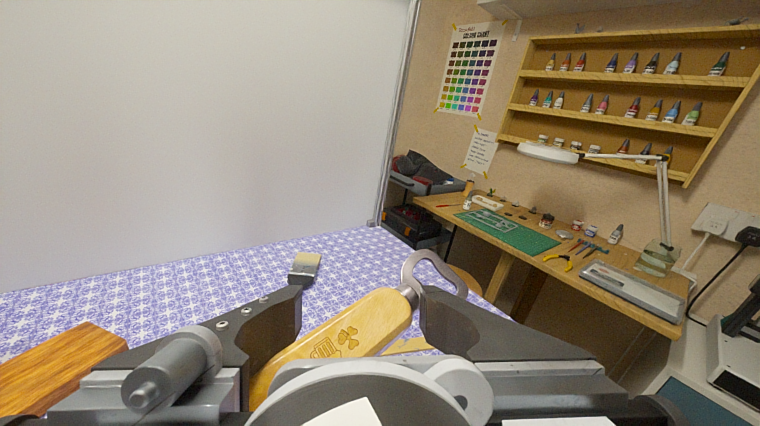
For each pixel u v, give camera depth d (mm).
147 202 433
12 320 340
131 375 61
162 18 362
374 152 682
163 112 401
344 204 689
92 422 65
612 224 997
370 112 626
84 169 373
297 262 529
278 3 434
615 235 959
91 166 376
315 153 581
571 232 1017
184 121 420
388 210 1538
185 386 65
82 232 398
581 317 1112
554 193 1132
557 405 73
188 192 463
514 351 89
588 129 1012
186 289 436
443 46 1458
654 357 771
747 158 751
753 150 742
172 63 385
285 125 518
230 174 493
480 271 1453
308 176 593
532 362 84
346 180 663
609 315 1038
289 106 509
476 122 1364
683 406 615
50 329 337
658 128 825
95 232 408
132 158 400
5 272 366
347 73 553
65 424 64
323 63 516
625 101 924
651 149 890
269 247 585
